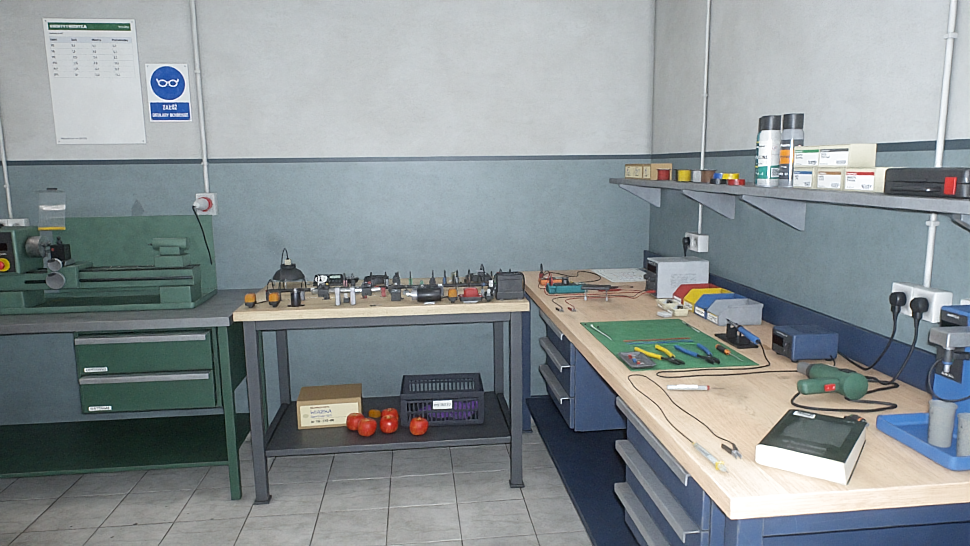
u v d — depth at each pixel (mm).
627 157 3718
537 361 3848
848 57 2030
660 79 3560
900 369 1727
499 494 3093
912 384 1757
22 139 3354
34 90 3324
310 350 3689
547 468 3352
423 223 3648
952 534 1461
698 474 1320
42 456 3125
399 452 3559
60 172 3398
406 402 3237
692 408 1619
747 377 1848
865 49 1953
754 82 2589
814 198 1765
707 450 1382
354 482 3226
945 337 1328
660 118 3577
